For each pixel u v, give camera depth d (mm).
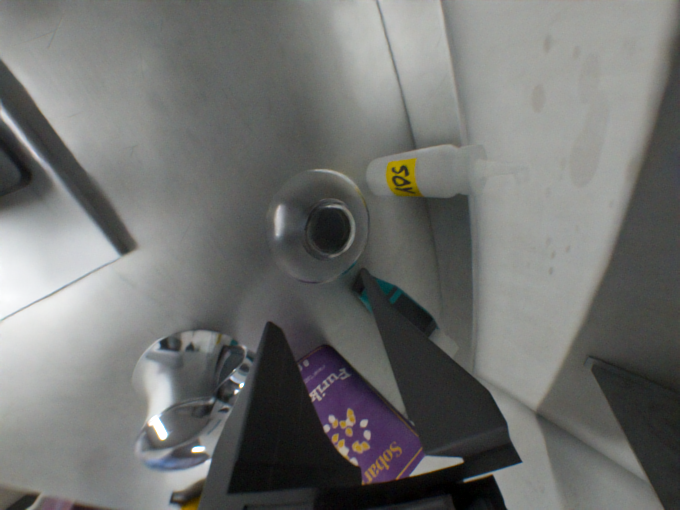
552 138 204
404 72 274
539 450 392
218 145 190
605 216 198
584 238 226
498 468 59
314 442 99
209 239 206
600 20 130
